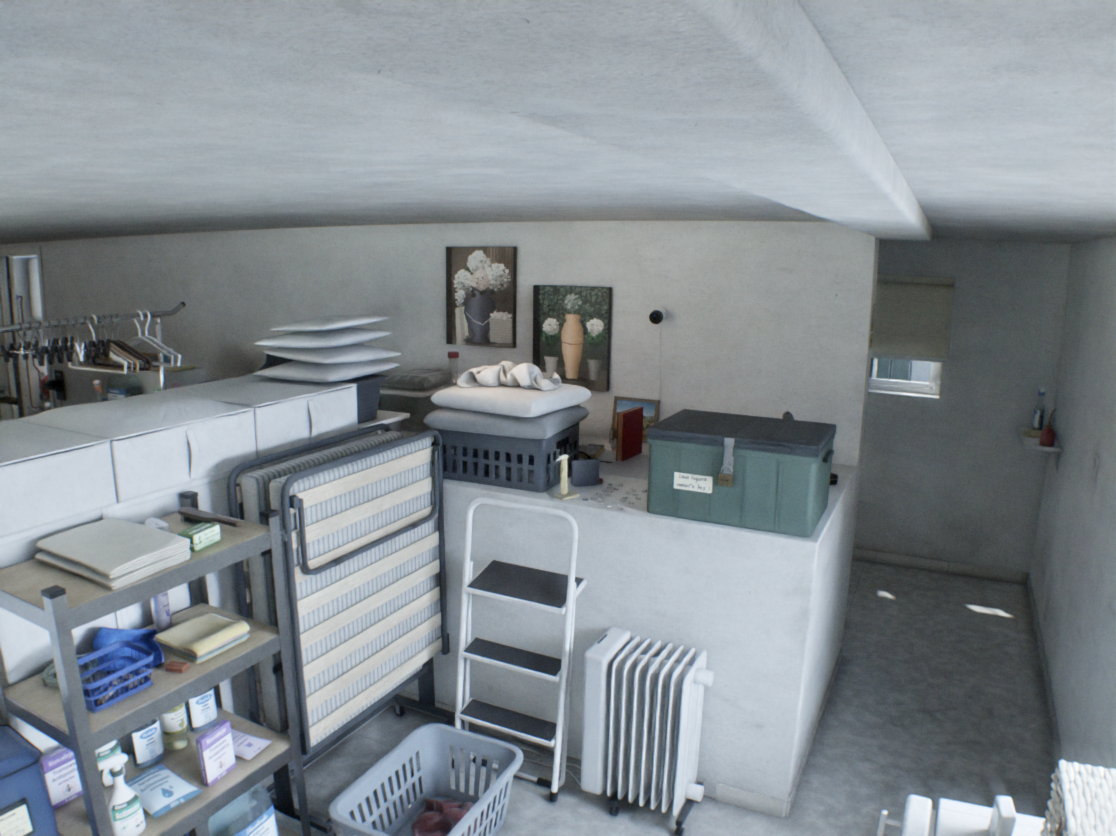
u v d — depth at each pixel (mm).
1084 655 2731
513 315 3971
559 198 2270
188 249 5025
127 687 1890
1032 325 4351
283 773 2489
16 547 1872
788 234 3325
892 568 4908
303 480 2347
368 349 3138
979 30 494
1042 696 3347
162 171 1419
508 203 2509
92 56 577
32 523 1901
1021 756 2919
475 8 316
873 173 912
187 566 1910
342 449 2690
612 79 450
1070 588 3212
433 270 4178
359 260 4391
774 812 2661
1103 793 1172
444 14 324
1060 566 3538
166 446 2261
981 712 3254
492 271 3978
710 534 2600
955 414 4643
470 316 4082
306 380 2955
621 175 1593
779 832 2582
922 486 4808
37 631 1936
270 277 4726
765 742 2641
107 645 2028
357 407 3091
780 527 2520
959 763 2908
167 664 1990
